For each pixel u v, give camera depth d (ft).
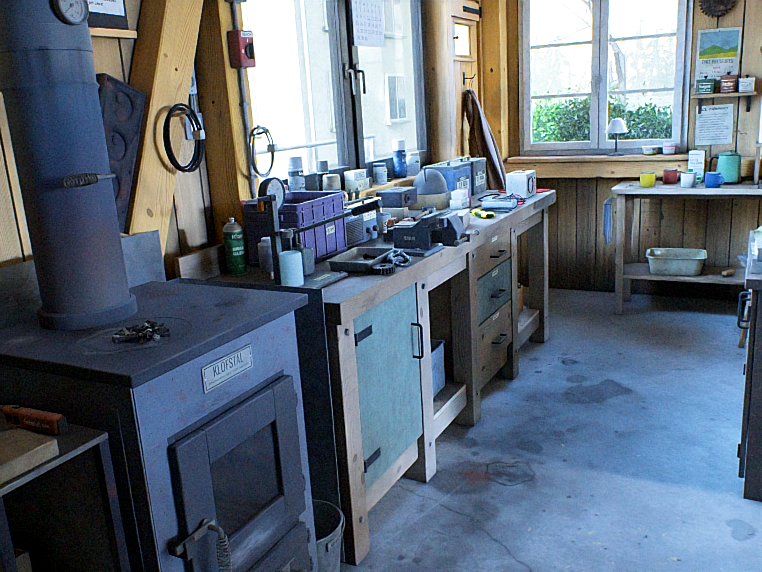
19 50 4.396
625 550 7.118
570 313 14.865
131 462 4.180
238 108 7.919
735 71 13.984
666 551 7.064
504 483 8.489
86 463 4.160
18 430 3.870
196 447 4.420
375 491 7.599
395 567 7.075
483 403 10.747
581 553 7.114
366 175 10.759
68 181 4.386
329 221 6.958
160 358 4.144
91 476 4.168
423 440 8.465
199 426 4.552
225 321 4.802
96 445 3.984
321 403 6.625
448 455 9.240
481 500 8.160
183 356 4.243
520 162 15.914
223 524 5.561
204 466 4.498
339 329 6.517
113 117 6.590
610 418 10.000
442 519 7.837
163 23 6.979
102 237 4.841
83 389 4.221
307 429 6.788
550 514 7.806
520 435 9.663
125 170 6.755
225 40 7.658
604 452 9.071
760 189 12.717
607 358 12.244
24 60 4.417
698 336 13.040
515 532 7.523
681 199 15.050
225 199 8.163
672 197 14.539
